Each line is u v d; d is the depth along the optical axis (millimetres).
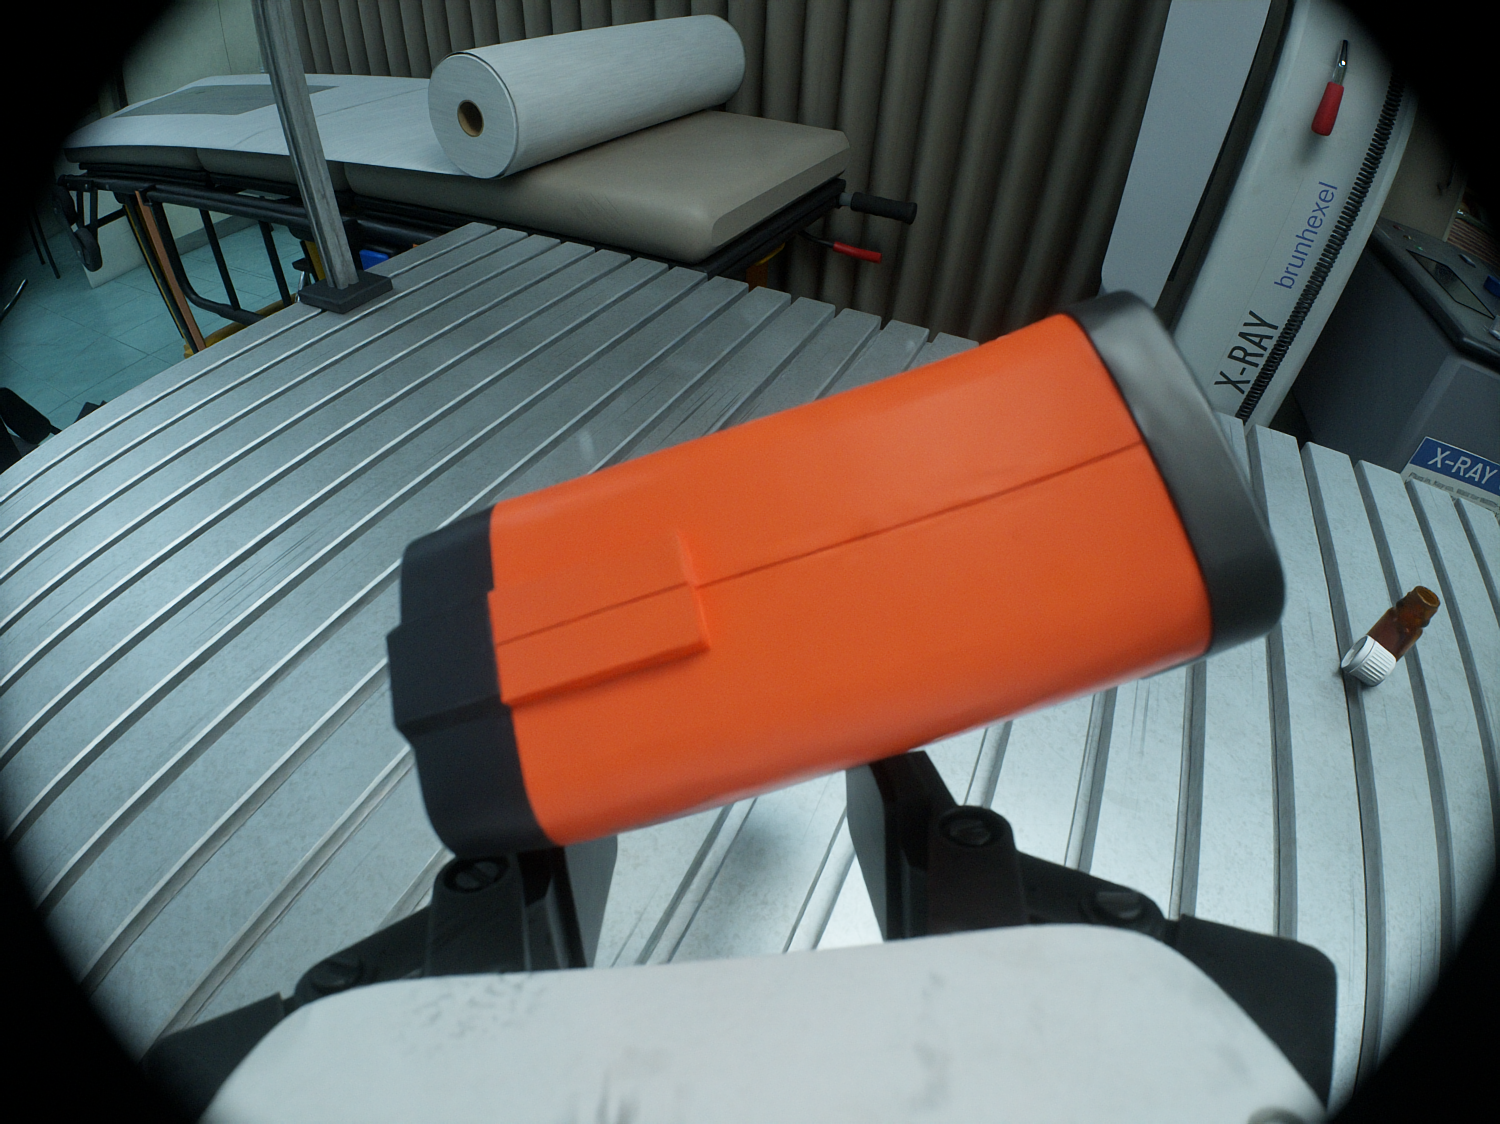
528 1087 53
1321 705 326
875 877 117
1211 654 69
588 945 111
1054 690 68
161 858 243
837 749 70
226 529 378
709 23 1083
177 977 212
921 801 104
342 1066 55
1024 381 72
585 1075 54
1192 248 1070
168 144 1092
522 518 82
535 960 97
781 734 69
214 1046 72
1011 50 1031
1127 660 66
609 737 71
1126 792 290
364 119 1104
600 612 73
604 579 73
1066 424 69
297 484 409
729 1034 58
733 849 266
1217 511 62
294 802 266
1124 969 62
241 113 1200
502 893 91
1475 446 616
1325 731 315
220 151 1083
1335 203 667
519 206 885
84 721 281
